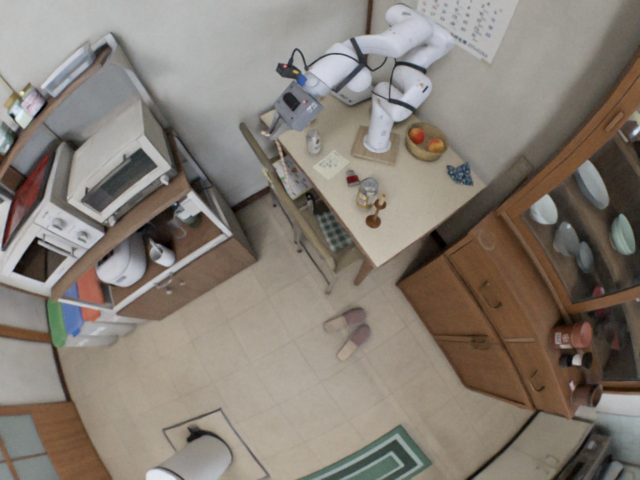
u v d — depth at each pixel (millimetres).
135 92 643
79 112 520
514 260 580
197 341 1419
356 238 848
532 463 586
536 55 373
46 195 403
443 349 1225
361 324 1428
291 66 420
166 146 709
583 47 200
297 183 1228
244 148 1299
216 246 1114
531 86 471
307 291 1520
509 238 606
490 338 724
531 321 507
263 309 1489
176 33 546
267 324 1453
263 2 604
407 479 982
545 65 369
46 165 456
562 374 421
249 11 617
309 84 455
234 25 646
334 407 1243
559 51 288
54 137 492
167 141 760
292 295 1514
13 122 286
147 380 1301
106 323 1145
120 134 527
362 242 841
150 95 701
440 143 908
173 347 1401
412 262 1552
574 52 241
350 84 493
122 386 1266
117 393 1239
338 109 1100
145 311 1169
